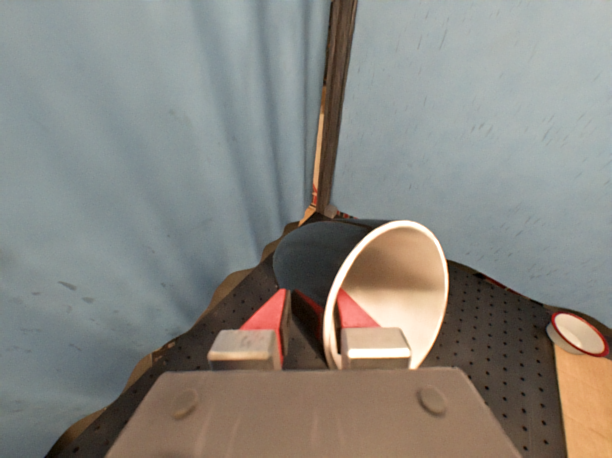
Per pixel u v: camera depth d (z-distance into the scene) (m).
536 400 0.347
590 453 0.303
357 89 0.446
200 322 0.412
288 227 1.616
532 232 0.418
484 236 0.472
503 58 0.316
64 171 0.184
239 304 0.441
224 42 0.260
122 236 0.243
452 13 0.321
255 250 0.481
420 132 0.428
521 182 0.382
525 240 0.432
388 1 0.348
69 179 0.188
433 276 0.126
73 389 0.266
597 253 0.372
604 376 0.372
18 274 0.193
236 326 0.410
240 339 0.075
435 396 0.052
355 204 0.624
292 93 0.392
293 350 0.384
